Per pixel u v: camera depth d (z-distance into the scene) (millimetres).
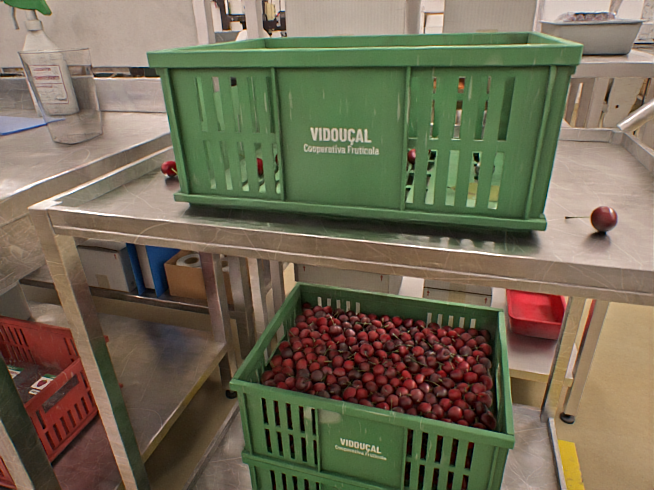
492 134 408
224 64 440
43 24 1153
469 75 392
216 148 491
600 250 407
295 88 439
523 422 1003
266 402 682
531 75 379
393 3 1022
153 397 1131
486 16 1035
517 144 406
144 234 465
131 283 1540
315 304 932
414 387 710
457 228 458
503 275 371
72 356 1148
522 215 433
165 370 1218
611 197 520
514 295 1589
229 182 574
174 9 1038
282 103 449
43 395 925
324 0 1058
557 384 947
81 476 939
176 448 1255
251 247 433
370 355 764
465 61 382
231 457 945
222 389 1451
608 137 734
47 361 1190
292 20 1096
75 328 563
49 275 1664
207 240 444
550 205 505
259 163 582
